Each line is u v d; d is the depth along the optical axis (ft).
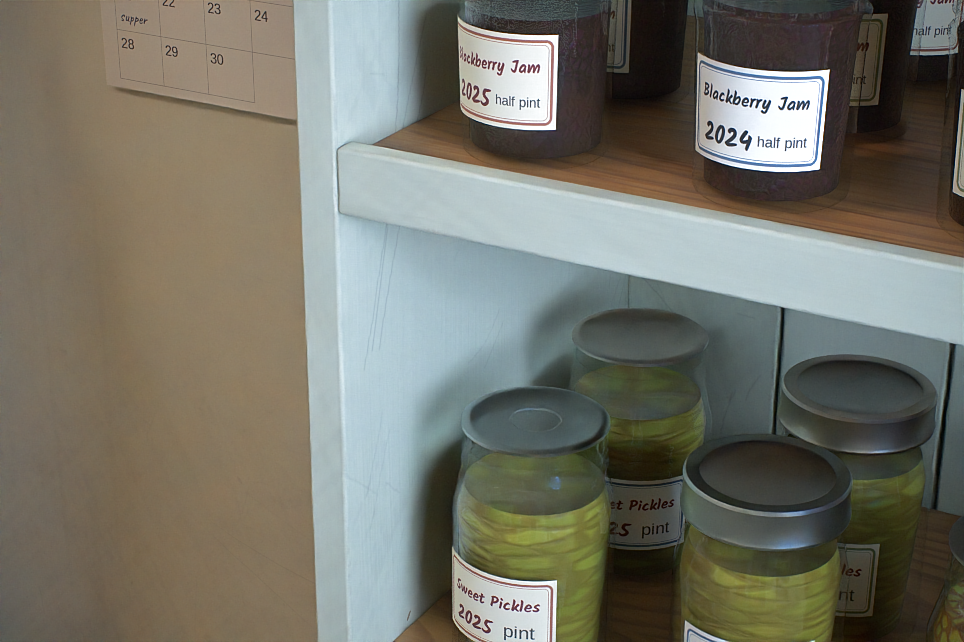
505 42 2.444
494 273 3.050
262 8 3.780
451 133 2.668
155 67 3.979
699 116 2.382
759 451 2.703
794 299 2.276
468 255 2.957
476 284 3.001
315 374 2.714
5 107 4.274
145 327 4.300
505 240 2.461
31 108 4.234
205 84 3.926
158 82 3.989
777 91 2.290
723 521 2.561
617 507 3.069
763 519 2.533
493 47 2.456
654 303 3.537
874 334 3.328
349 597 2.845
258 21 3.797
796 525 2.537
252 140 3.941
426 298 2.864
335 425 2.730
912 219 2.354
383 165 2.517
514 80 2.462
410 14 2.650
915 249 2.207
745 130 2.325
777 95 2.292
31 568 4.822
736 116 2.324
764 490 2.597
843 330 3.356
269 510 4.309
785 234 2.254
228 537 4.410
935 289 2.178
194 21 3.881
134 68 4.009
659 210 2.330
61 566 4.758
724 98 2.327
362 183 2.546
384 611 2.953
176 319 4.241
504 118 2.490
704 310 3.487
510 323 3.141
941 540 3.286
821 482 2.619
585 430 2.762
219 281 4.132
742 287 2.307
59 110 4.192
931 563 3.215
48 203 4.315
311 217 2.613
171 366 4.303
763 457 2.687
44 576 4.807
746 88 2.302
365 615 2.900
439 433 2.994
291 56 3.786
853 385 2.908
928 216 2.364
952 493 3.362
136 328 4.316
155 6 3.919
